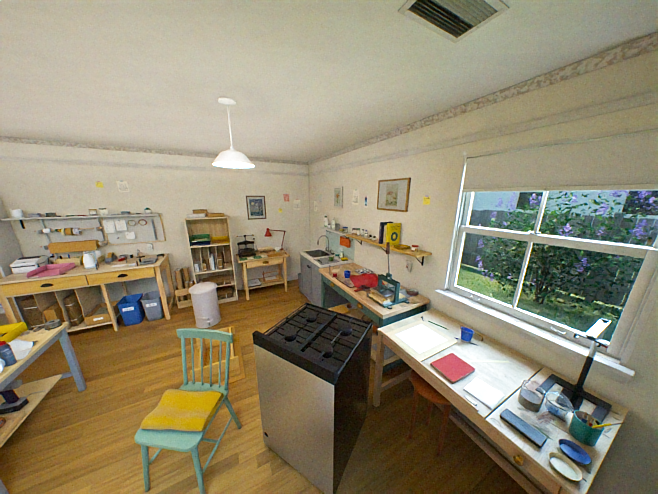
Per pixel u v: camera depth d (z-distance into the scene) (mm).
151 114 1750
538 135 1233
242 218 3881
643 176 940
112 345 2608
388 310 1825
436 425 1711
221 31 863
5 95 1425
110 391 1996
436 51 976
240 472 1416
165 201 3298
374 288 2028
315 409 1164
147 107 1611
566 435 927
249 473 1411
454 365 1285
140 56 1020
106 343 2643
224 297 3652
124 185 3036
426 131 1863
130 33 875
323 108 1616
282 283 4475
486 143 1469
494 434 981
